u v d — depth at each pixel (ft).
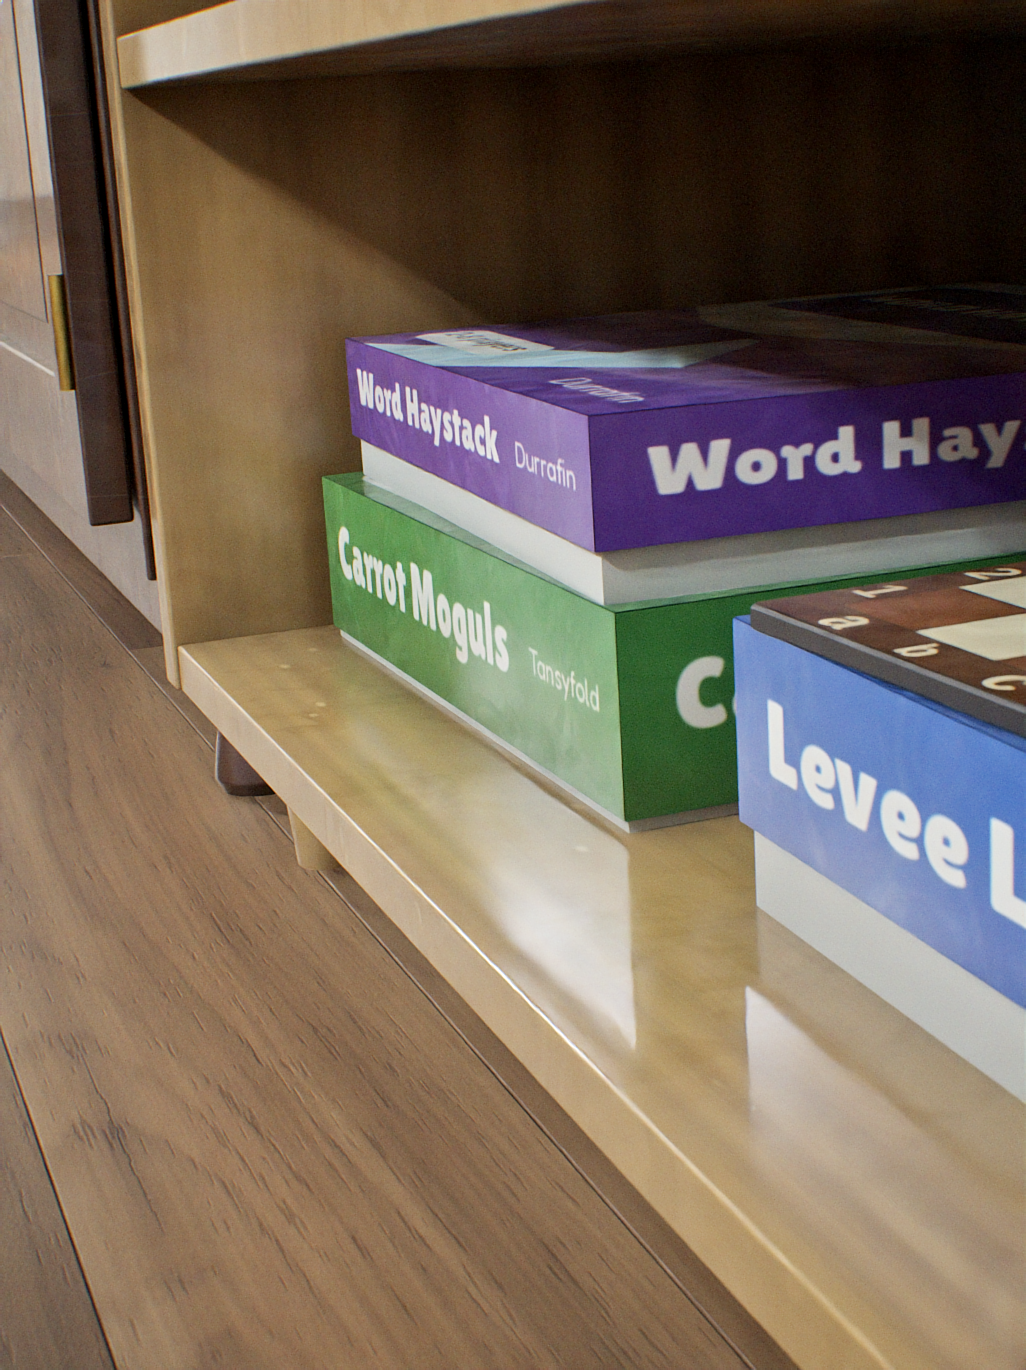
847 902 1.532
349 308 2.652
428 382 2.251
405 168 2.637
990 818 1.307
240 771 2.972
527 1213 1.805
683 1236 1.304
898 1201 1.222
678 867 1.782
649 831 1.875
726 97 2.758
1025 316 2.357
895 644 1.441
